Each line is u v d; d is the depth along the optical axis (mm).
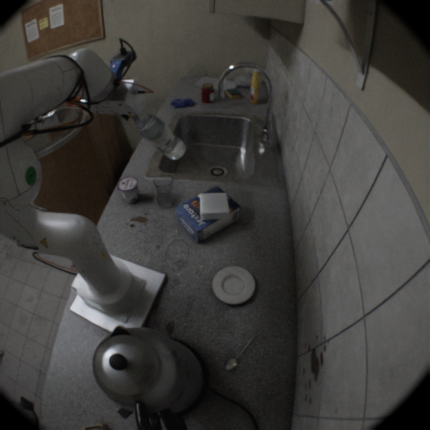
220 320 563
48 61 232
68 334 514
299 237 648
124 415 361
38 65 213
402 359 152
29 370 1064
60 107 1569
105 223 759
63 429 324
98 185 1579
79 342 503
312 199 564
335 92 409
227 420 391
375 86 266
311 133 584
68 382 424
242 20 1287
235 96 1349
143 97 467
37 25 1230
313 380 355
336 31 361
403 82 194
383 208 257
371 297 255
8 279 1516
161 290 615
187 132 1283
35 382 1015
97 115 1683
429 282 150
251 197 830
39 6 1085
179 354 314
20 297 1430
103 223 759
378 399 158
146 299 583
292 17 568
